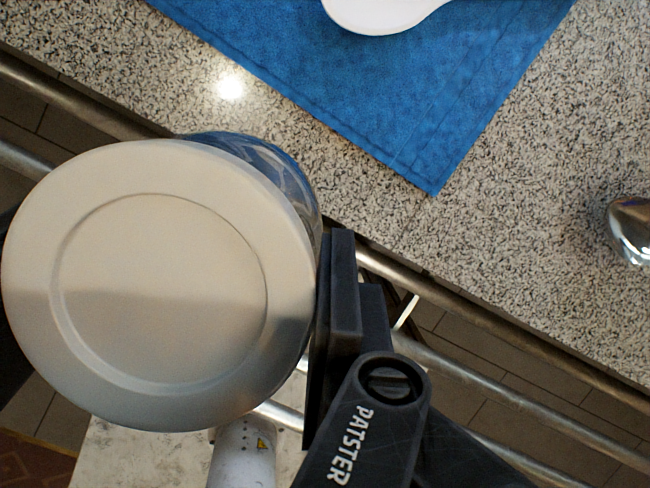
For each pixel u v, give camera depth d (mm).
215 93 386
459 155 417
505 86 402
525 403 590
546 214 446
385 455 53
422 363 557
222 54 377
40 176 450
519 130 419
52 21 359
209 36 368
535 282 468
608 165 437
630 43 405
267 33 372
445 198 432
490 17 384
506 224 446
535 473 624
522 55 395
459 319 1366
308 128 401
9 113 1087
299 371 545
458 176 427
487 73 397
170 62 375
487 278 461
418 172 418
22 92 1076
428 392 63
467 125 409
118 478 728
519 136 421
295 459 749
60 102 432
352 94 392
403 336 553
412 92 396
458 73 395
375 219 432
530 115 416
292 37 374
